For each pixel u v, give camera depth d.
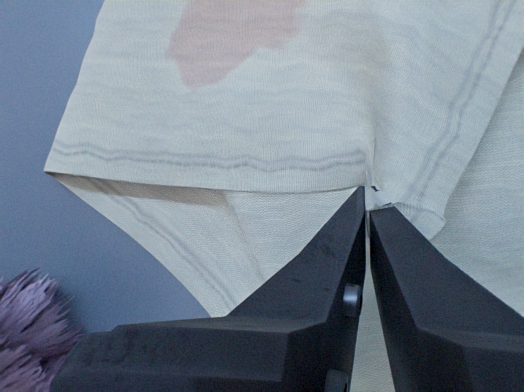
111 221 0.166
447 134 0.116
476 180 0.129
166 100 0.148
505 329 0.068
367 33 0.121
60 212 0.170
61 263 0.169
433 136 0.115
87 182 0.167
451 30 0.122
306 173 0.135
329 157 0.132
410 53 0.116
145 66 0.152
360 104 0.132
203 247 0.157
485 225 0.129
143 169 0.151
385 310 0.099
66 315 0.167
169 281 0.160
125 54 0.154
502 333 0.067
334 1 0.126
